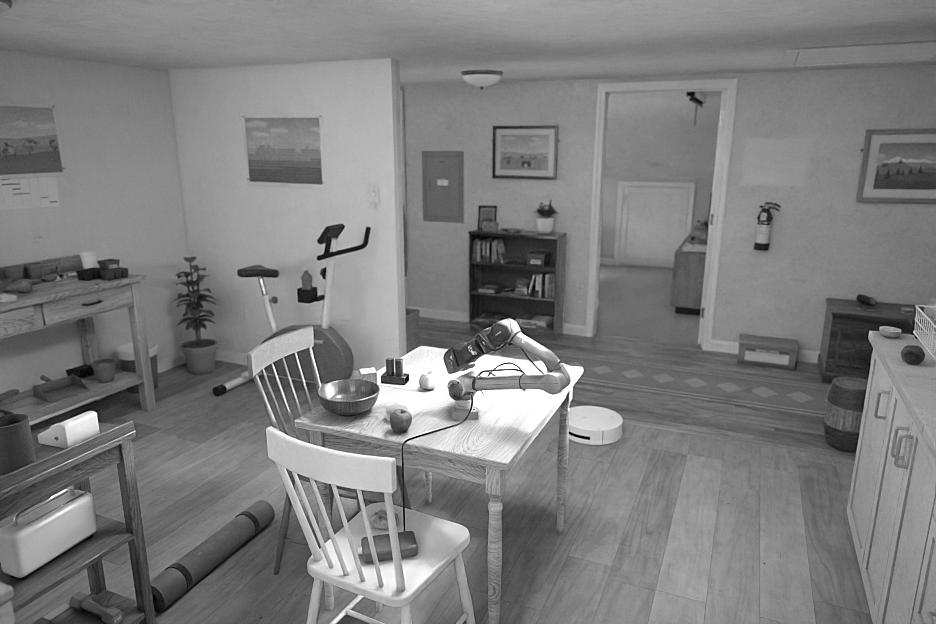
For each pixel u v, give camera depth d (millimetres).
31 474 1760
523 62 4124
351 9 2504
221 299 4918
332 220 4356
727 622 2303
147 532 2829
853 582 2517
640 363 4993
